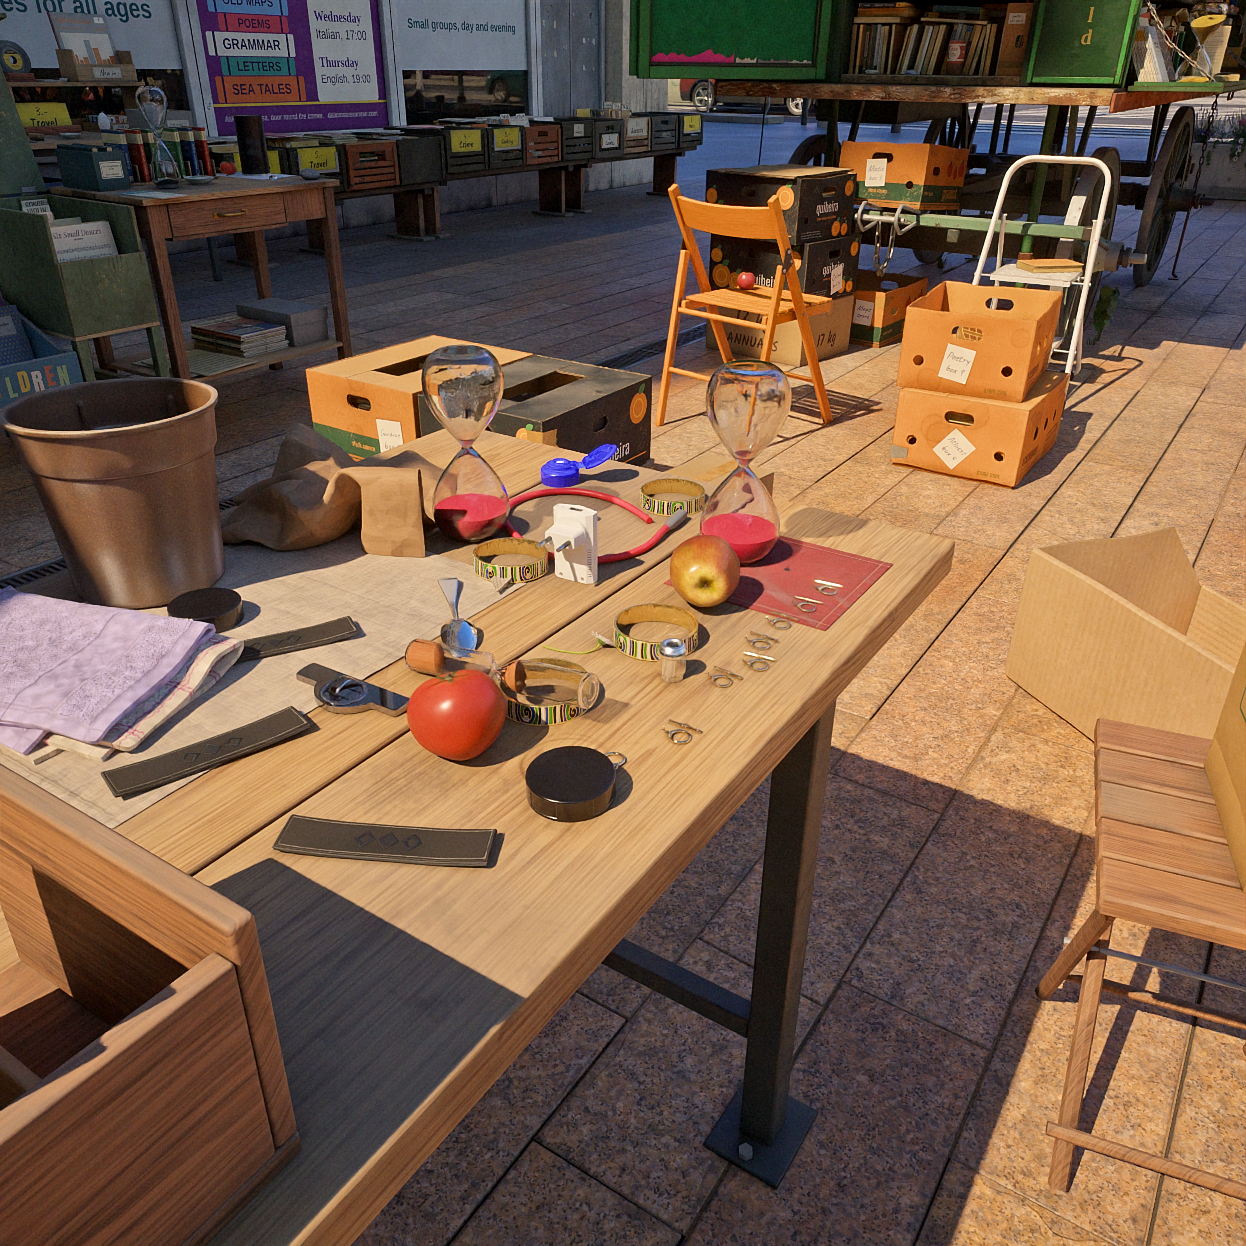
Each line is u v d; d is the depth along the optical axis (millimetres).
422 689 682
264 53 7270
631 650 815
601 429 2769
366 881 593
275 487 978
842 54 4415
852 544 1015
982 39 4198
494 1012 513
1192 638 2391
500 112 9492
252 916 385
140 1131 367
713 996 1246
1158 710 1873
